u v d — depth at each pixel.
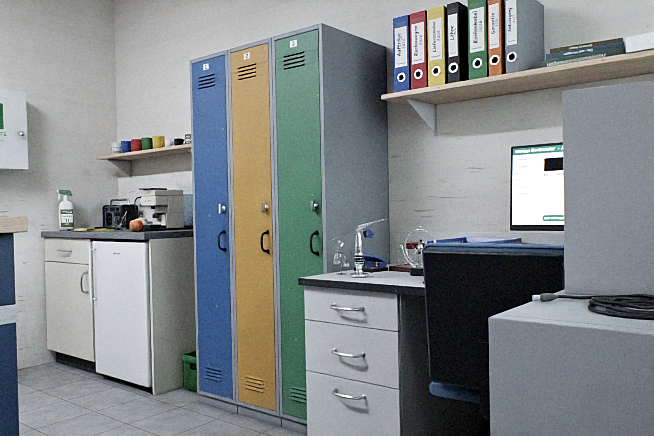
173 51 3.961
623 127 0.876
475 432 2.494
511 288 1.592
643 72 2.143
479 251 1.640
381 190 2.847
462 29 2.354
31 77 3.931
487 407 1.647
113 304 3.438
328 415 2.232
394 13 2.856
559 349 0.685
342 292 2.174
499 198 2.544
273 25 3.369
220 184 2.936
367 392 2.114
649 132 0.859
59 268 3.840
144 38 4.167
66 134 4.115
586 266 0.907
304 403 2.617
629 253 0.876
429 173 2.757
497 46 2.228
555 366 0.688
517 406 0.719
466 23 2.383
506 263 1.593
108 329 3.480
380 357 2.074
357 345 2.137
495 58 2.266
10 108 3.673
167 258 3.307
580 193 0.909
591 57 2.055
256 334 2.800
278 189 2.684
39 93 3.972
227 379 2.940
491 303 1.629
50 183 4.026
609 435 0.653
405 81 2.487
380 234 2.838
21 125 3.724
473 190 2.620
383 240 2.857
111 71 4.386
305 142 2.574
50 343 3.944
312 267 2.567
